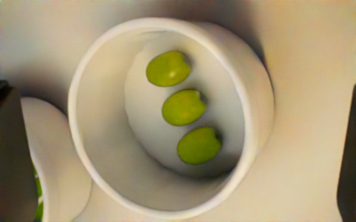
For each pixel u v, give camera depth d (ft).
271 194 0.853
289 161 0.829
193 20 0.810
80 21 0.947
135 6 0.893
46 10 0.975
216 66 0.831
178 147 0.833
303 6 0.773
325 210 0.818
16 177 0.322
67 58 0.975
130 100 0.910
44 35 0.988
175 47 0.854
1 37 1.035
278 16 0.792
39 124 0.918
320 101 0.790
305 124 0.806
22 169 0.334
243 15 0.815
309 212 0.831
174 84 0.826
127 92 0.910
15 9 1.006
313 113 0.798
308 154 0.813
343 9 0.749
